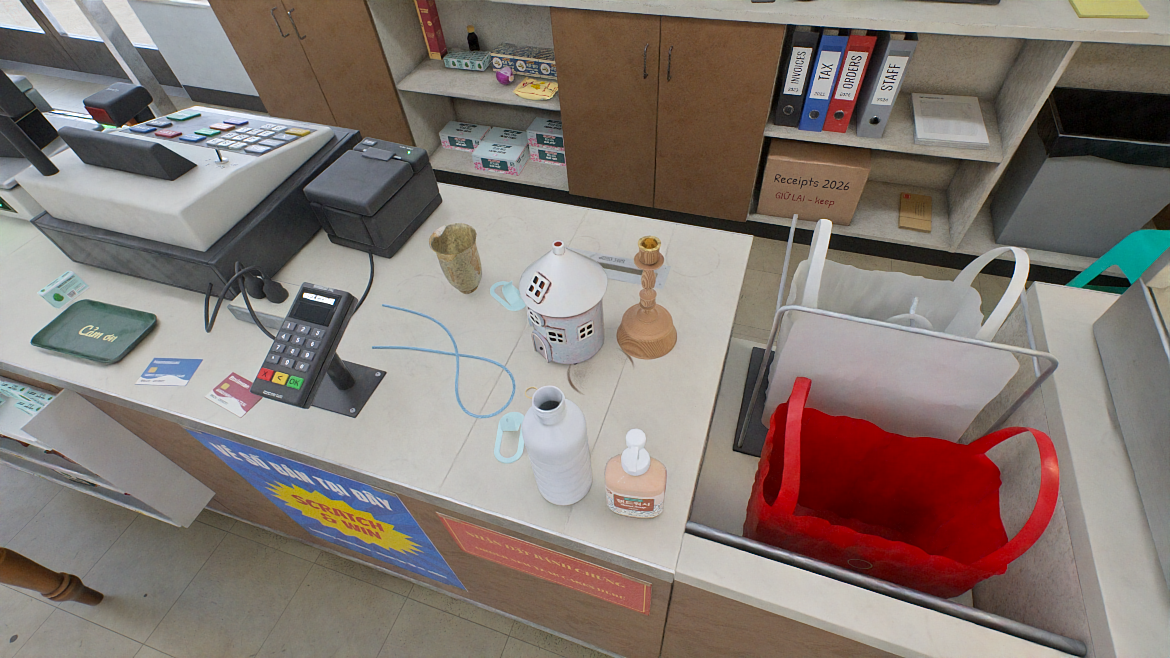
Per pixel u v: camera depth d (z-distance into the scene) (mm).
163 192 934
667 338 890
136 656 1500
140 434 1180
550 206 1164
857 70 1815
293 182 1078
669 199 2340
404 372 909
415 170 1077
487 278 1038
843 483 936
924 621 644
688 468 776
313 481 1017
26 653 1523
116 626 1550
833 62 1809
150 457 1237
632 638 1143
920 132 1908
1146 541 689
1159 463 683
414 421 849
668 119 2074
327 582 1587
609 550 711
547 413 607
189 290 1047
